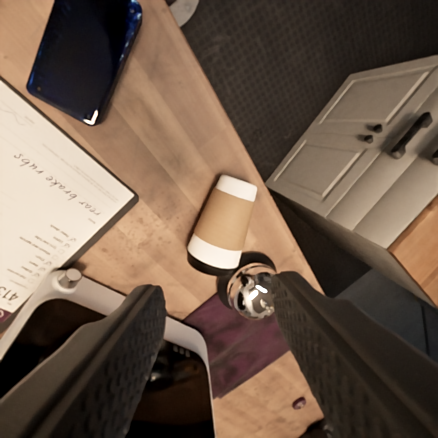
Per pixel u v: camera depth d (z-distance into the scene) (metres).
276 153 1.271
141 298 0.081
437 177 0.653
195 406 0.245
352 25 1.120
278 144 1.252
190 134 0.235
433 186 0.649
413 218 0.648
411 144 0.762
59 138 0.198
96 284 0.262
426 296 0.876
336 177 0.934
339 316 0.056
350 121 1.043
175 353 0.274
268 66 1.073
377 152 0.845
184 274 0.304
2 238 0.215
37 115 0.187
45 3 0.166
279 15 1.002
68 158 0.206
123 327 0.062
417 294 0.980
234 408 0.489
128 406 0.058
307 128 1.269
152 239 0.269
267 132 1.204
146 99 0.210
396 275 0.925
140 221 0.255
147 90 0.208
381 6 1.128
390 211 0.705
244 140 1.182
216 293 0.333
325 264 1.803
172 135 0.230
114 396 0.051
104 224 0.241
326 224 1.010
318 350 0.054
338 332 0.051
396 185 0.731
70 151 0.204
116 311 0.072
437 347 3.464
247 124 1.153
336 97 1.206
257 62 1.051
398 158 0.768
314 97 1.209
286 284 0.081
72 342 0.057
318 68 1.153
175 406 0.228
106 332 0.059
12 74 0.176
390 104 0.911
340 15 1.083
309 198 0.991
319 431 0.634
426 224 0.640
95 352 0.052
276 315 0.096
